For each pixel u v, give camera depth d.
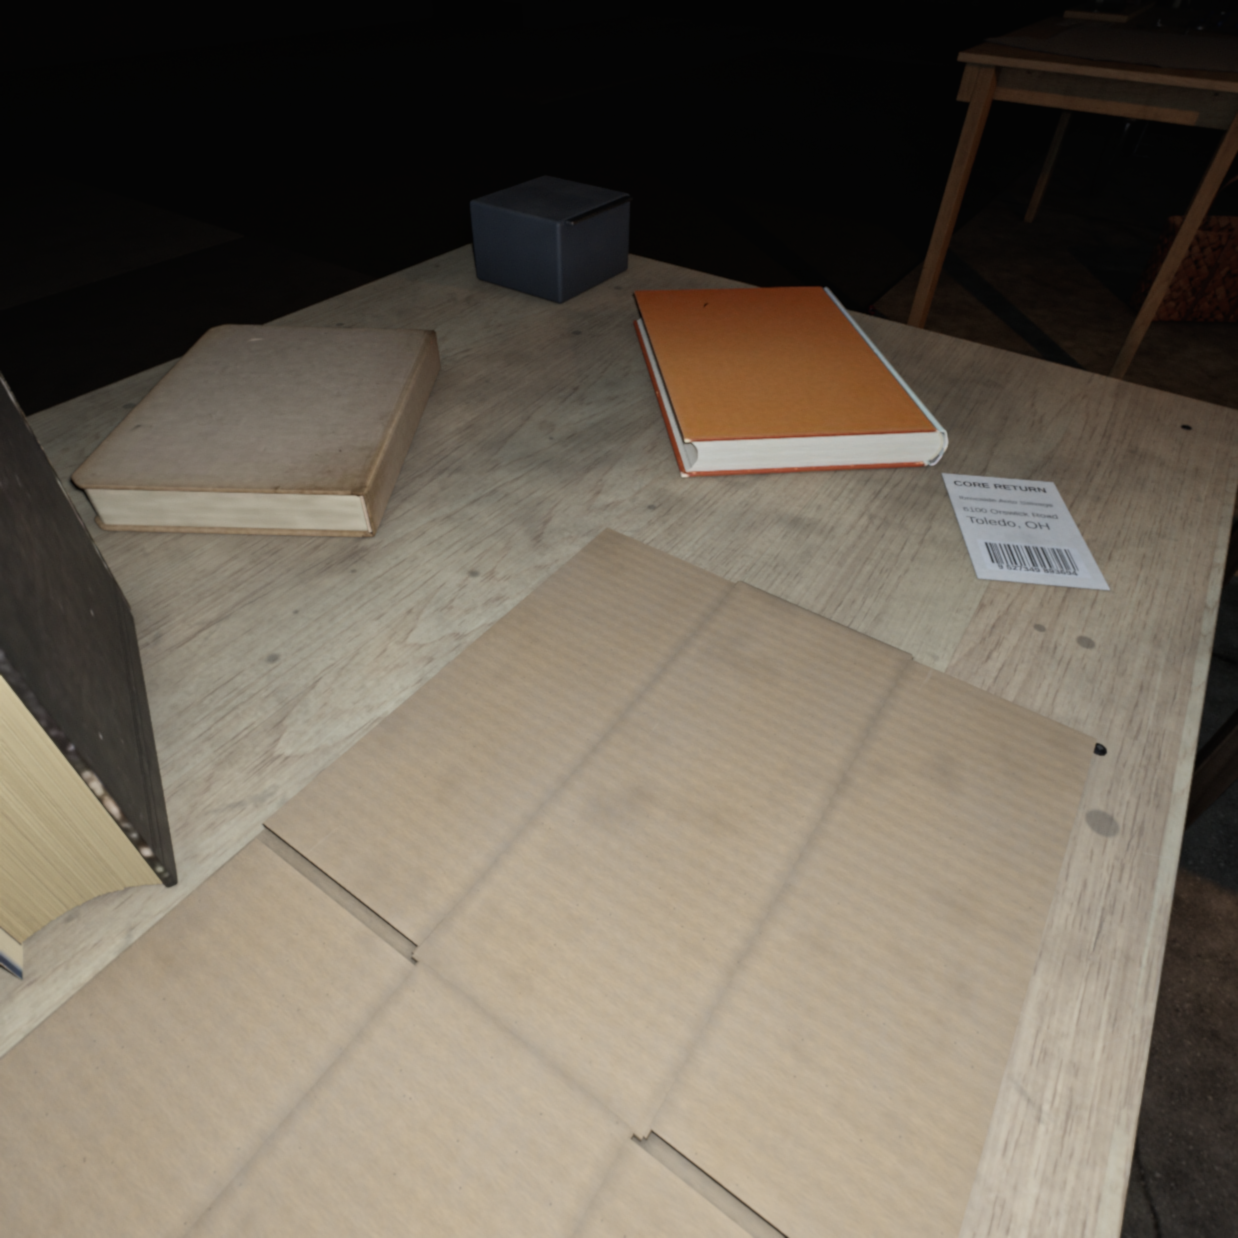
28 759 0.250
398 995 0.275
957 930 0.297
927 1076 0.260
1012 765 0.354
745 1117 0.250
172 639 0.411
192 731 0.367
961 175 2.194
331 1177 0.236
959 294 2.927
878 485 0.533
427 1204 0.232
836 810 0.335
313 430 0.504
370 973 0.281
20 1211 0.229
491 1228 0.228
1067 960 0.297
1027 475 0.546
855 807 0.336
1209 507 0.522
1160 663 0.414
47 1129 0.244
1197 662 0.415
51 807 0.267
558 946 0.289
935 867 0.316
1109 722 0.384
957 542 0.488
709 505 0.511
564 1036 0.267
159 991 0.274
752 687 0.385
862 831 0.328
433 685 0.382
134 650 0.392
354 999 0.274
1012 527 0.499
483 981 0.279
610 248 0.777
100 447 0.483
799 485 0.531
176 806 0.337
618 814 0.331
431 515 0.496
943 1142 0.246
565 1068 0.260
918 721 0.372
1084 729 0.380
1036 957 0.298
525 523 0.492
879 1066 0.262
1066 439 0.584
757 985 0.280
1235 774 1.078
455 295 0.761
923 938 0.294
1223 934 1.130
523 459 0.547
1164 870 0.326
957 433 0.587
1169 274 2.055
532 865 0.313
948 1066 0.262
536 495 0.515
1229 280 2.659
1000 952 0.291
